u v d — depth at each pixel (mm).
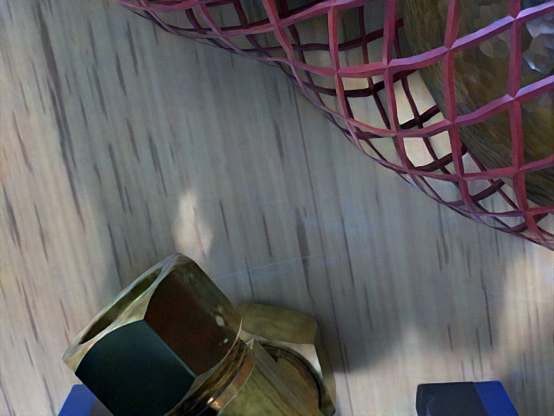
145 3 91
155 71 148
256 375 126
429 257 155
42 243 159
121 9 146
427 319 158
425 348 160
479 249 154
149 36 147
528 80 81
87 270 160
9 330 164
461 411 135
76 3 146
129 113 151
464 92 91
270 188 153
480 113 79
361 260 156
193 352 118
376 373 162
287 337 147
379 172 151
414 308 158
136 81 149
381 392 163
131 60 148
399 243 154
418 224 153
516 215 91
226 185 153
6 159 155
